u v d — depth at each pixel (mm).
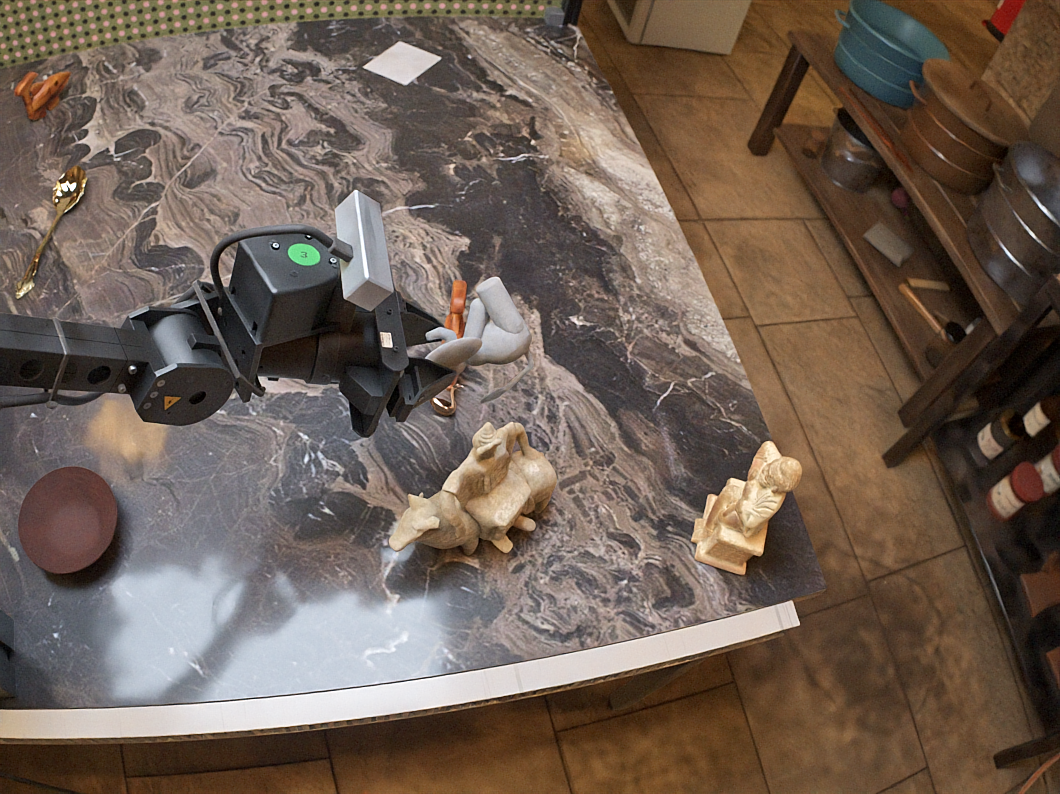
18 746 1186
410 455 830
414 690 701
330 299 549
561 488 839
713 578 810
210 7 1163
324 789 1292
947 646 1644
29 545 665
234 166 1022
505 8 1328
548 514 820
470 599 756
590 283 1003
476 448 657
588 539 812
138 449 776
